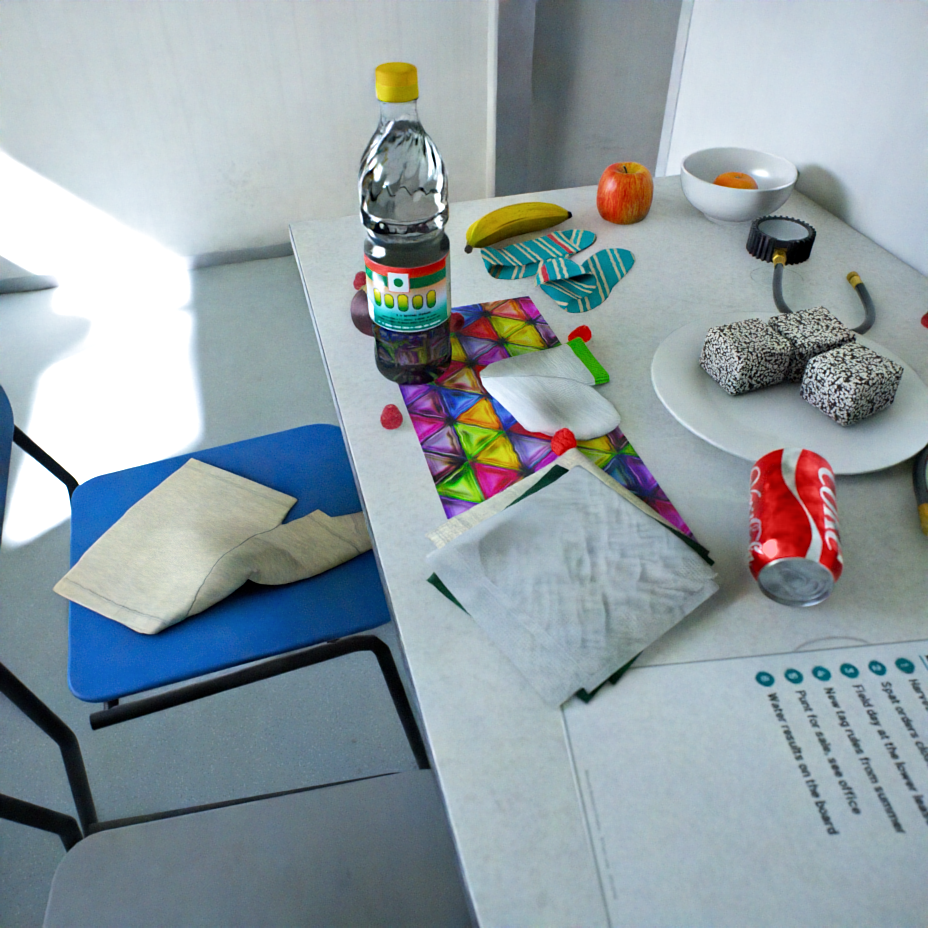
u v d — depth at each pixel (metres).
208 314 2.298
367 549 0.991
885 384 0.702
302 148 2.368
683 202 1.103
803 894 0.425
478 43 2.316
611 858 0.440
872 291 0.914
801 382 0.769
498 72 2.285
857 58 0.982
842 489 0.666
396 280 0.691
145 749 1.281
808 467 0.594
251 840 0.734
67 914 0.687
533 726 0.504
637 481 0.673
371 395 0.770
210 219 2.428
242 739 1.293
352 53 2.239
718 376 0.759
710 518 0.641
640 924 0.415
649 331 0.853
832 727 0.498
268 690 1.361
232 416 1.936
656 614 0.555
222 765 1.260
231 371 2.080
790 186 0.990
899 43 0.917
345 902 0.693
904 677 0.525
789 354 0.741
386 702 1.342
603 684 0.521
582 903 0.425
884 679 0.524
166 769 1.255
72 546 1.013
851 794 0.466
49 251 2.356
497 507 0.639
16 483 1.760
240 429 1.898
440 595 0.584
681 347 0.803
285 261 2.540
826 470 0.601
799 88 1.092
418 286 0.696
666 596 0.565
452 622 0.565
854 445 0.692
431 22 2.245
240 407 1.963
